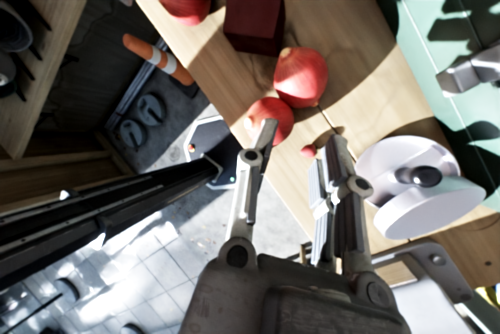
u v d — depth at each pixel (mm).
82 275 2366
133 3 892
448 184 172
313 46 228
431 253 245
